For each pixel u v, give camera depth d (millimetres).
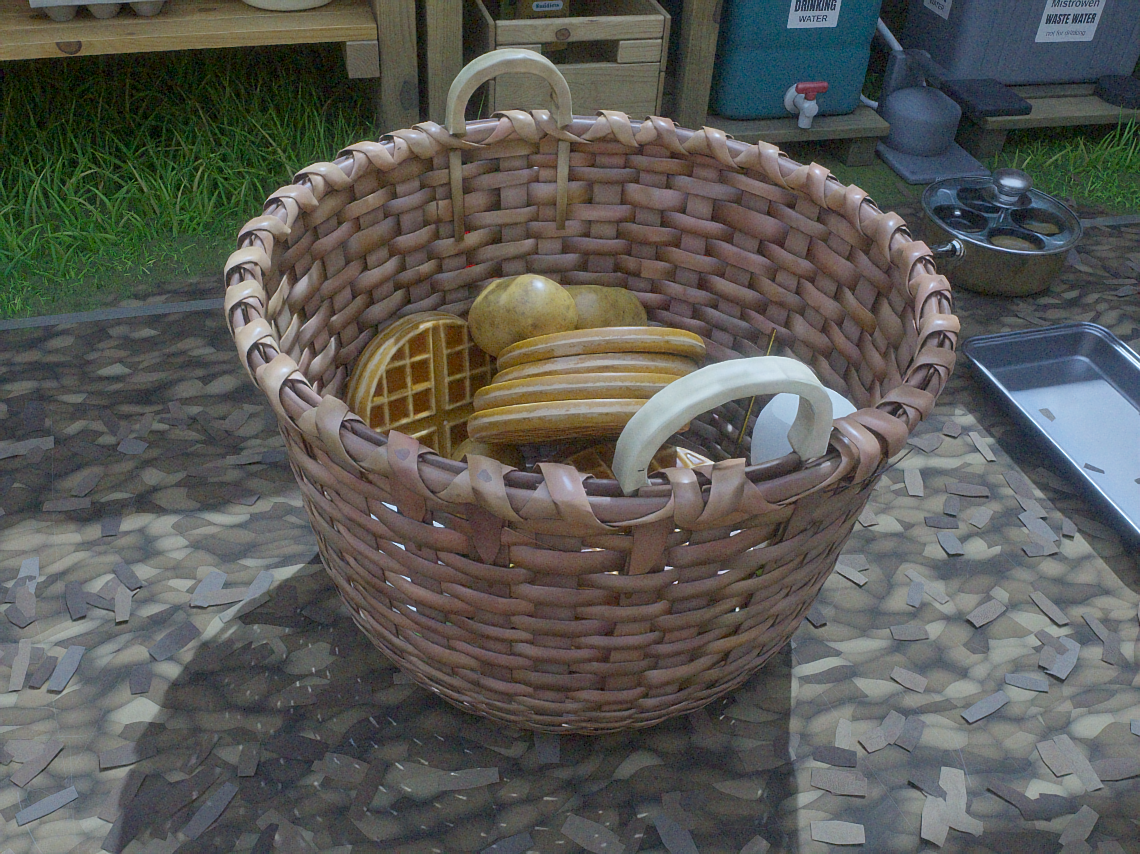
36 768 746
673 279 959
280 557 918
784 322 902
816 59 1474
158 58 1596
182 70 1532
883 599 916
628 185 925
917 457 1066
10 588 874
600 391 758
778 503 562
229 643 841
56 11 1204
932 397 612
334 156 1406
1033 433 1080
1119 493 1034
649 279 966
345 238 836
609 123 883
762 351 928
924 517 997
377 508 607
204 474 992
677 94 1450
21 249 1278
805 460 565
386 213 867
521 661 664
